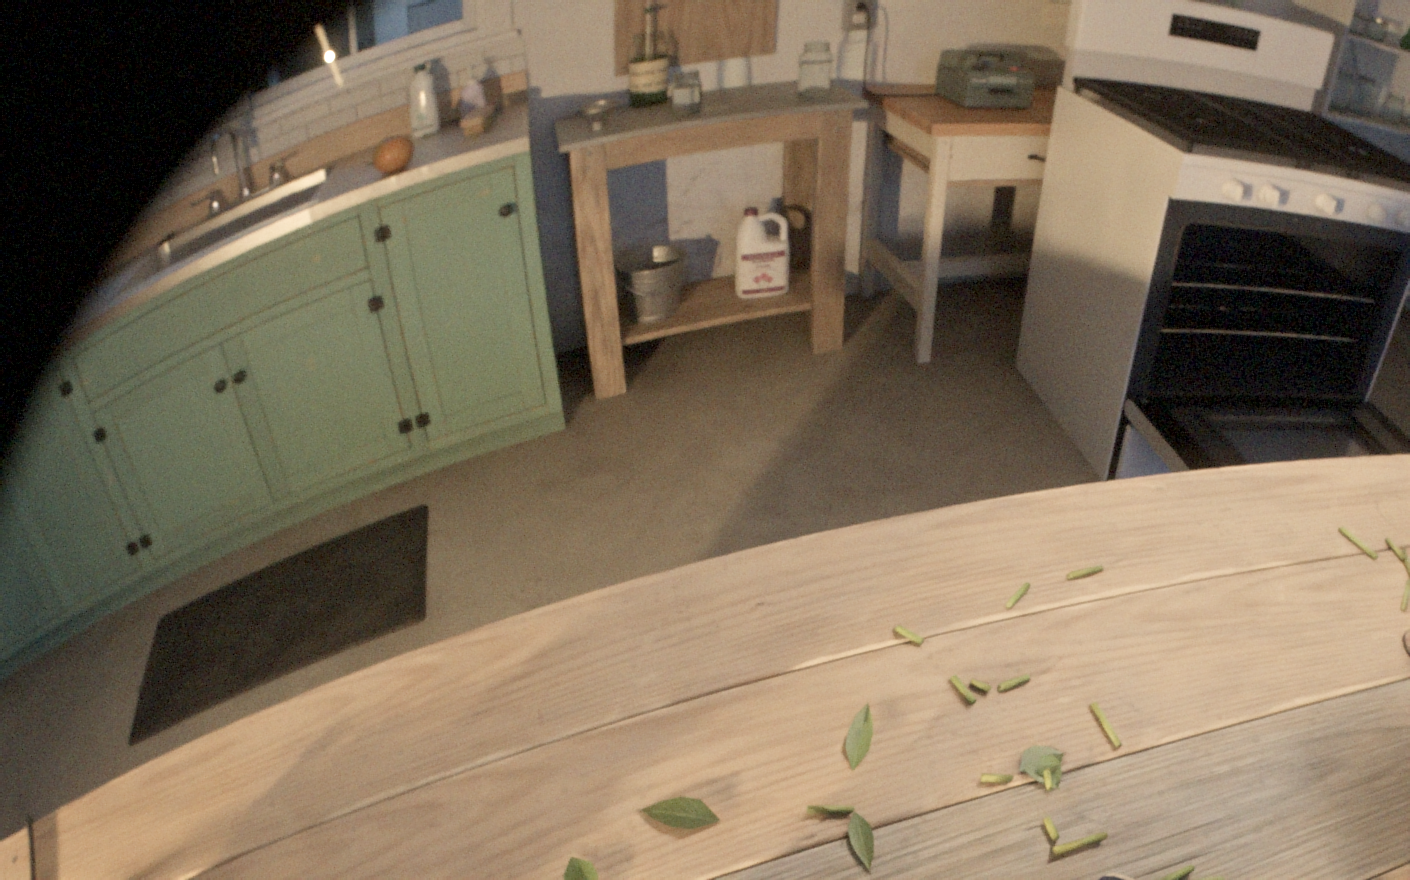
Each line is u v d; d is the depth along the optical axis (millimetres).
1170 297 2431
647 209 2256
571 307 2416
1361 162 1654
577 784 590
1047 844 605
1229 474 857
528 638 653
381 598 1870
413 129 1575
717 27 1813
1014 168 2122
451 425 2023
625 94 1895
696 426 2310
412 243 1565
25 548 1405
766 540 2071
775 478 2202
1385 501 876
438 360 1859
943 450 2327
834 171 2077
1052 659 691
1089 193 1924
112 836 515
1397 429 2227
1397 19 2335
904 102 2049
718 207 2357
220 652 1745
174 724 1629
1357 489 879
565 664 643
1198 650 715
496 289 1789
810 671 660
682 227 2363
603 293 2098
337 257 1472
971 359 2620
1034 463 2336
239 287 1364
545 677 635
